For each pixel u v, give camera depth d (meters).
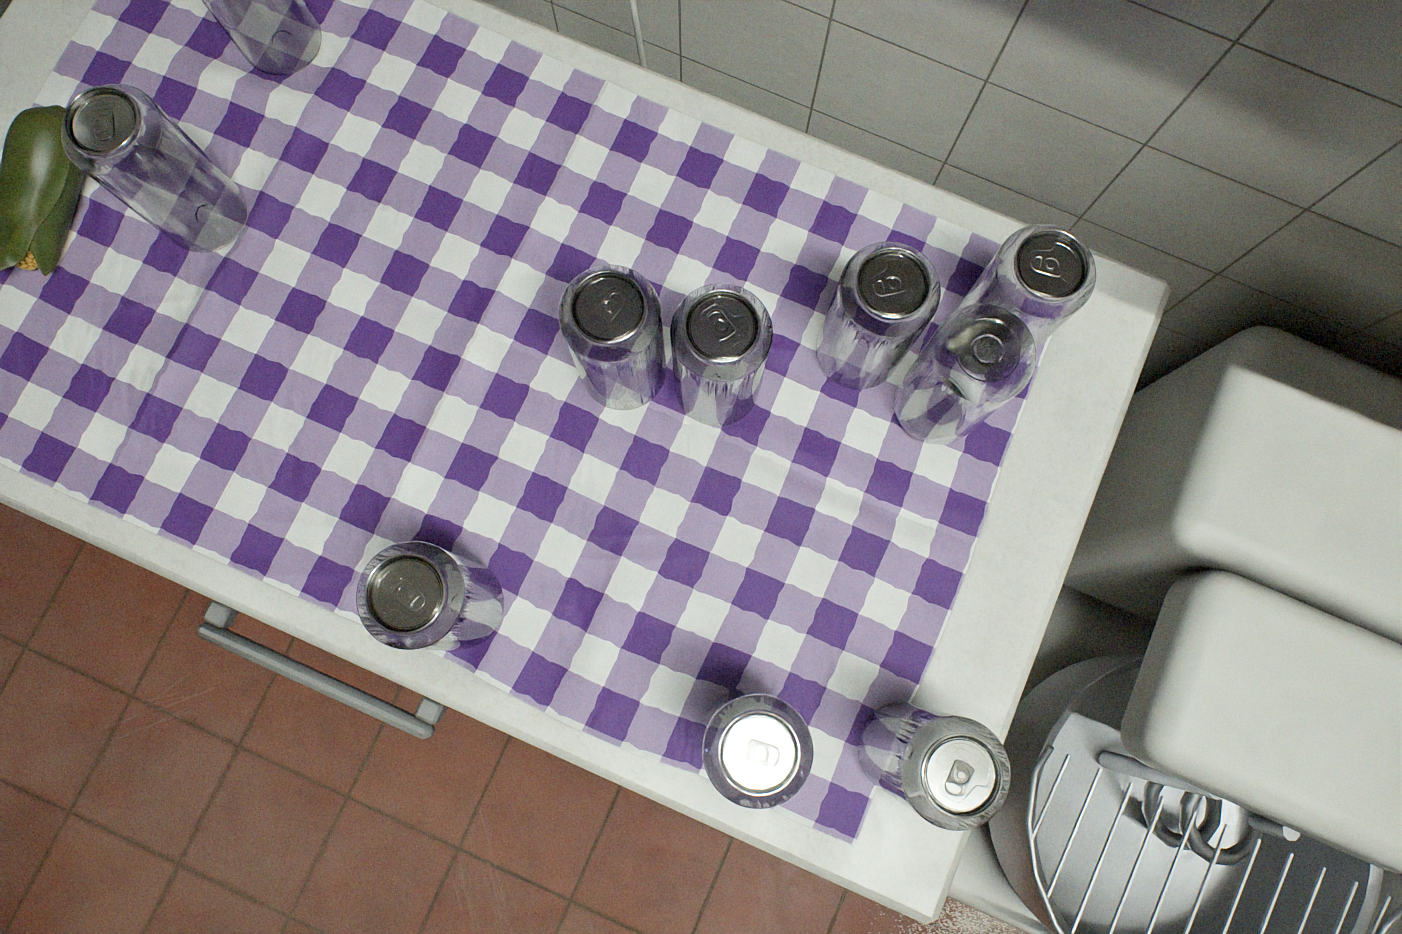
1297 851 1.161
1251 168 0.850
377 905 1.597
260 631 1.673
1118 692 1.283
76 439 0.856
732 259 0.895
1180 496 0.969
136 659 1.661
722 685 0.826
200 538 0.842
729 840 1.623
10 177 0.830
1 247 0.846
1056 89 0.859
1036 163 0.970
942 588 0.844
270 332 0.876
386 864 1.608
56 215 0.854
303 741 1.641
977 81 0.893
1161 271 1.056
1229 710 0.908
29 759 1.630
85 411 0.861
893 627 0.837
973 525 0.851
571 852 1.616
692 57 1.047
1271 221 0.905
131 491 0.849
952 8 0.820
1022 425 0.872
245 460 0.855
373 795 1.627
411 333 0.877
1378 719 0.909
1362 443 0.956
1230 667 0.915
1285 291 0.997
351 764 1.636
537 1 1.071
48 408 0.861
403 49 0.928
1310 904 0.994
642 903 1.603
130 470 0.852
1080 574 1.230
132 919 1.587
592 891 1.605
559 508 0.851
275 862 1.606
